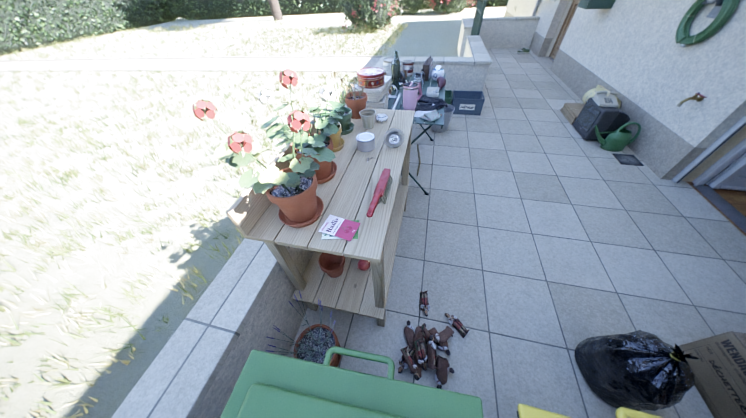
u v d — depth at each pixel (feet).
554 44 15.768
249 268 3.288
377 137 4.023
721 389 3.252
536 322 4.334
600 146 8.173
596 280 4.831
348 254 2.378
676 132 6.595
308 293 3.965
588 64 10.849
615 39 9.351
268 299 3.353
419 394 1.439
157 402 2.265
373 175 3.271
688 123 6.310
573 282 4.830
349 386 1.487
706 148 6.046
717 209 5.967
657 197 6.379
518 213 6.246
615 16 9.498
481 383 3.743
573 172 7.321
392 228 4.869
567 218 6.034
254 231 2.658
